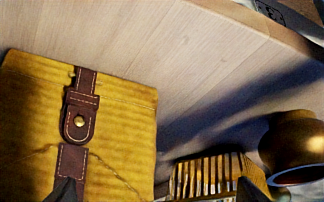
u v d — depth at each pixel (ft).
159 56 0.866
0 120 0.704
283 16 1.069
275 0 1.112
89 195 0.718
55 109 0.799
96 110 0.840
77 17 0.735
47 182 0.683
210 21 0.742
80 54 0.861
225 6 0.752
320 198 3.301
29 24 0.751
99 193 0.727
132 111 0.908
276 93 1.018
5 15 0.719
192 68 0.911
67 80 0.863
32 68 0.823
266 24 0.806
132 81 0.976
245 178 0.320
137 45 0.827
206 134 1.308
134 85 0.967
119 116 0.877
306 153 0.991
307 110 1.108
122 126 0.863
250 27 0.762
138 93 0.953
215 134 1.307
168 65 0.901
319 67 0.881
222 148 1.444
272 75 0.929
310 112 1.109
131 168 0.808
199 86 0.993
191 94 1.036
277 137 1.048
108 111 0.873
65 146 0.758
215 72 0.925
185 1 0.694
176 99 1.065
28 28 0.764
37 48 0.836
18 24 0.750
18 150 0.694
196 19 0.738
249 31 0.766
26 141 0.715
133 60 0.884
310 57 0.850
